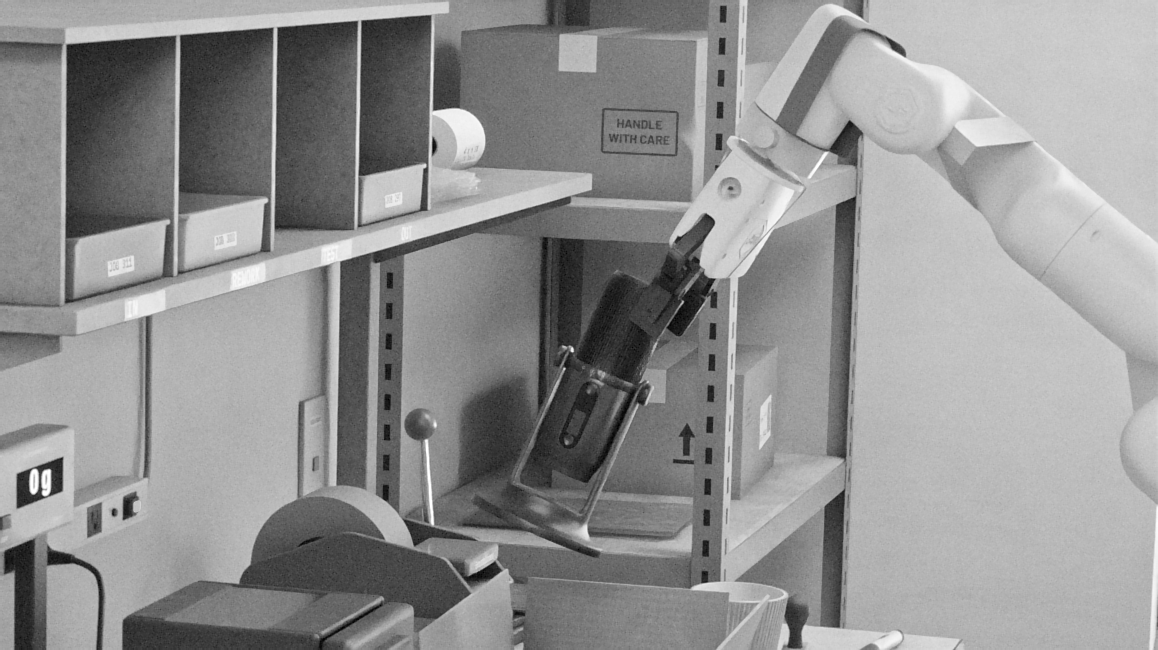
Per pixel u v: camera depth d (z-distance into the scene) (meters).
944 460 4.786
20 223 2.492
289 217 3.138
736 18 3.891
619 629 2.984
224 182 2.915
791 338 4.825
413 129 3.326
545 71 4.064
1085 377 4.716
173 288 2.650
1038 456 4.748
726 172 2.719
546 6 4.758
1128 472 2.648
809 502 4.489
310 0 3.233
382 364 4.063
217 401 3.619
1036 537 4.763
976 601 4.799
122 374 3.362
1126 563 4.733
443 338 4.386
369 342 3.916
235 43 2.897
